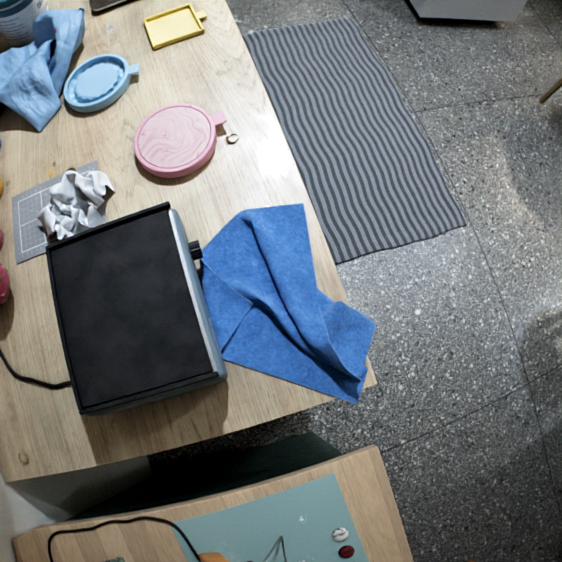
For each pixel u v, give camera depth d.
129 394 0.539
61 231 0.658
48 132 0.739
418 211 1.677
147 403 0.605
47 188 0.706
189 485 0.908
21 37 0.777
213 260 0.676
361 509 0.618
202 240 0.686
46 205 0.698
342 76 1.832
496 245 1.655
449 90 1.838
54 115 0.749
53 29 0.743
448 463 1.456
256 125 0.736
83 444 0.608
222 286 0.655
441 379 1.531
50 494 0.720
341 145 1.742
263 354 0.644
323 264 0.678
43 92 0.717
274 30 1.898
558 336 1.566
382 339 1.565
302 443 1.123
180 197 0.703
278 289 0.657
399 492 1.433
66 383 0.624
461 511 1.407
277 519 0.613
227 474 0.937
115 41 0.795
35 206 0.698
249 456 1.200
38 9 0.753
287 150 0.724
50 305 0.659
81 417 0.618
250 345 0.647
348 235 1.650
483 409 1.502
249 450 1.471
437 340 1.565
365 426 1.493
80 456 0.603
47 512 0.677
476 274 1.625
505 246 1.655
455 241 1.656
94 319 0.561
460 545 1.371
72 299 0.567
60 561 0.582
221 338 0.641
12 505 0.580
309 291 0.660
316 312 0.649
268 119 0.739
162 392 0.536
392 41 1.907
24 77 0.697
